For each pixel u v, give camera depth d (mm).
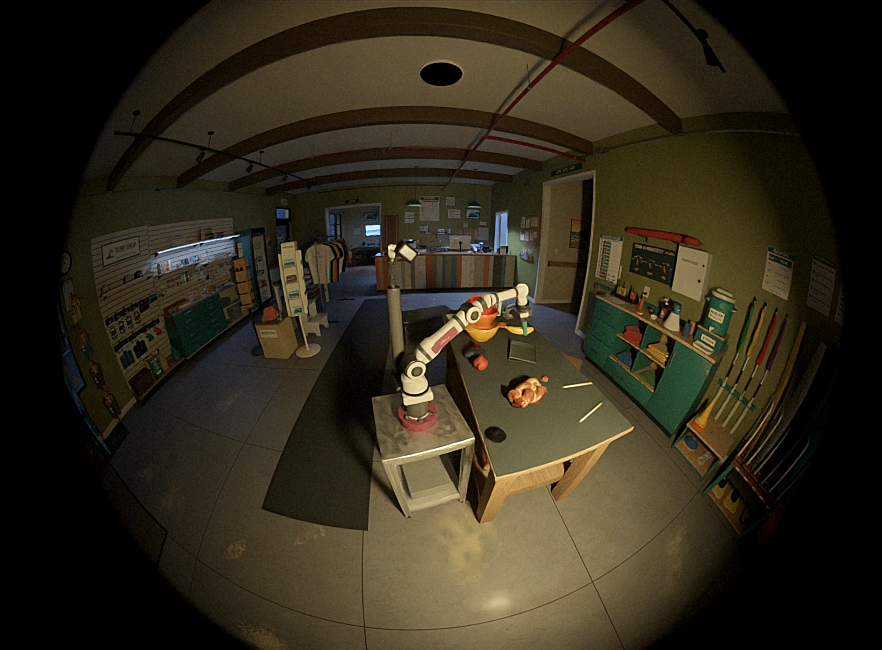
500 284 5878
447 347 2076
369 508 992
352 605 342
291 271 2272
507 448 722
